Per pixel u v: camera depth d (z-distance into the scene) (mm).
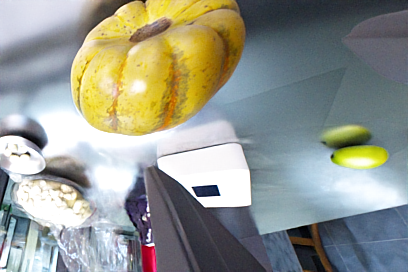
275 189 272
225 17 80
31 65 181
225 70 88
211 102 173
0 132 304
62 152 317
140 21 107
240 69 143
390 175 201
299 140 188
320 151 194
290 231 1917
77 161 333
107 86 102
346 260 1472
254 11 113
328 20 110
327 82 138
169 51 83
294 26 115
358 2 101
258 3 110
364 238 1373
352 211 278
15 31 156
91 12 132
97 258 4614
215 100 170
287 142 194
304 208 301
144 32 106
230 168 202
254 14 114
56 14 138
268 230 418
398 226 1217
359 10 103
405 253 1186
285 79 142
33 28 150
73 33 147
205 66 80
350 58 123
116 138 251
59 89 199
